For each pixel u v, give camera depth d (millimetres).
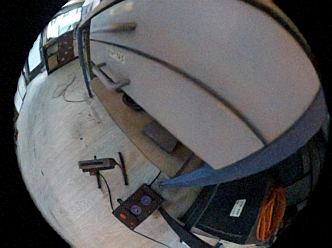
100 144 622
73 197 301
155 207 390
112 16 74
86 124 666
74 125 613
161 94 112
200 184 200
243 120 70
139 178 576
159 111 132
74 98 764
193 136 116
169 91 102
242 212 183
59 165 371
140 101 149
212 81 68
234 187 344
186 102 96
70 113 654
